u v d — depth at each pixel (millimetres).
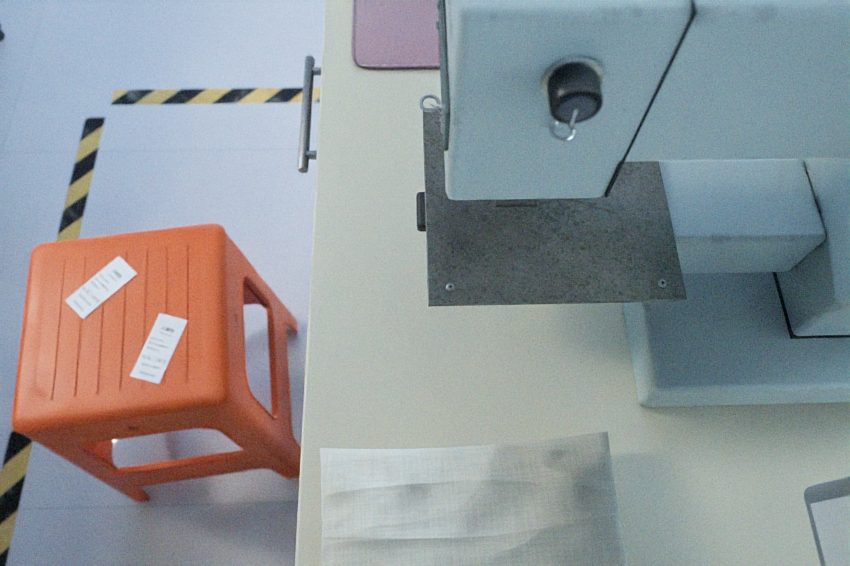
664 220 452
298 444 1194
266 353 1339
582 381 538
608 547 439
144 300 887
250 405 936
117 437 890
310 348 547
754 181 471
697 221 457
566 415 526
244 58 1664
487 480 445
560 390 535
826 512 342
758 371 491
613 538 445
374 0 709
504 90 285
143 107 1595
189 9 1731
